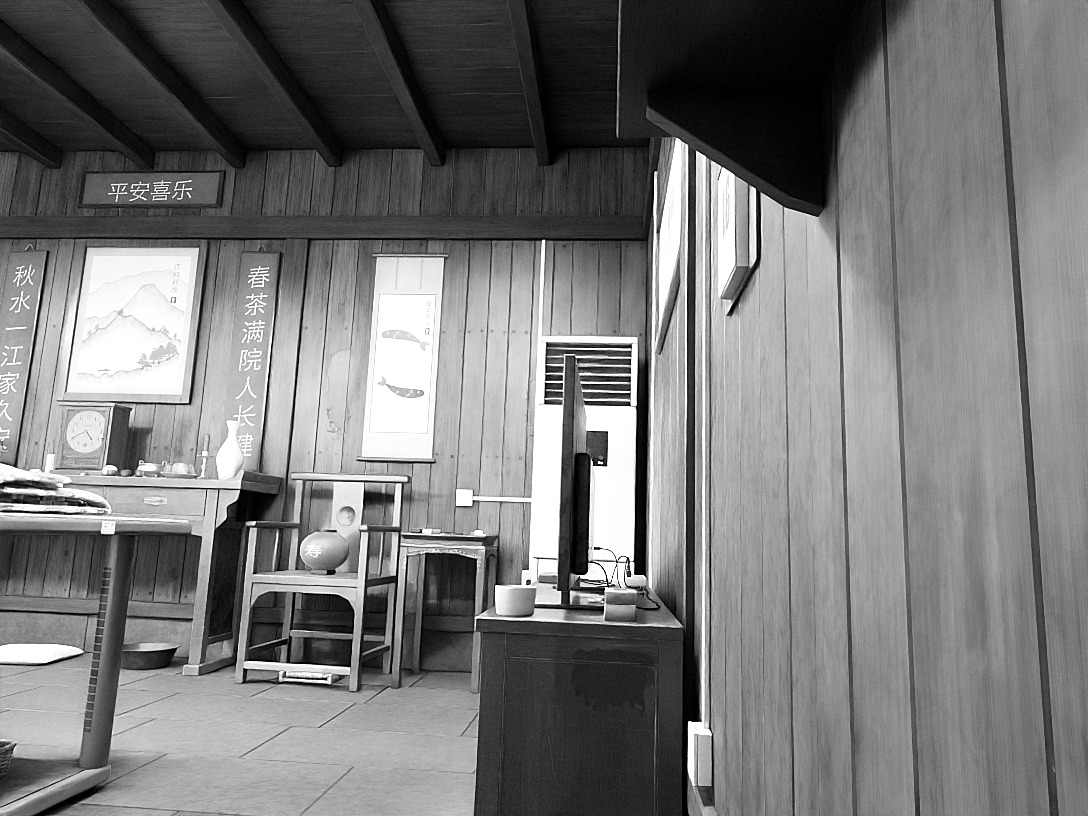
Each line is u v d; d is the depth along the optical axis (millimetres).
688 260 1775
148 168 4669
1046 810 324
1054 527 323
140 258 4556
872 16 569
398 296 4383
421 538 3645
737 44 650
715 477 1361
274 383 4342
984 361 387
